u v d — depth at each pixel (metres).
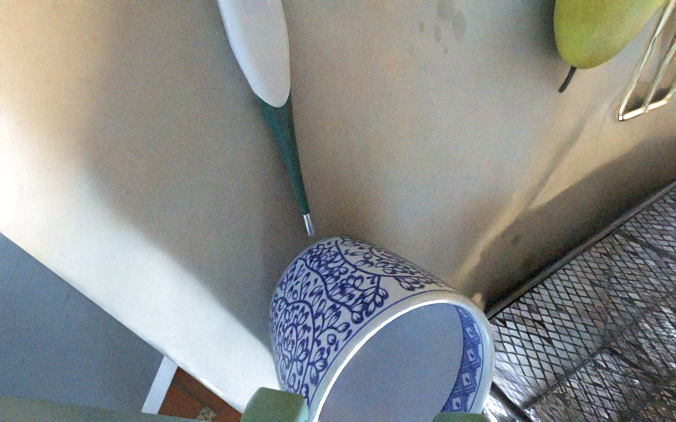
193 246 0.174
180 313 0.180
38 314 0.767
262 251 0.189
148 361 0.888
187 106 0.157
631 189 0.305
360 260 0.170
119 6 0.139
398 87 0.195
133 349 0.866
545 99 0.239
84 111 0.143
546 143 0.250
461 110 0.215
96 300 0.164
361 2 0.175
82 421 0.325
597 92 0.257
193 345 0.187
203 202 0.171
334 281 0.163
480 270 0.258
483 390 0.177
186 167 0.164
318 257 0.184
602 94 0.260
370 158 0.199
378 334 0.222
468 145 0.224
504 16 0.209
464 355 0.184
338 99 0.183
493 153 0.234
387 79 0.191
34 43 0.132
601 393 0.340
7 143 0.137
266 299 0.197
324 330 0.147
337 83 0.181
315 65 0.174
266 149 0.176
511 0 0.208
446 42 0.199
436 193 0.224
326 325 0.148
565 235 0.286
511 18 0.212
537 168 0.253
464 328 0.178
